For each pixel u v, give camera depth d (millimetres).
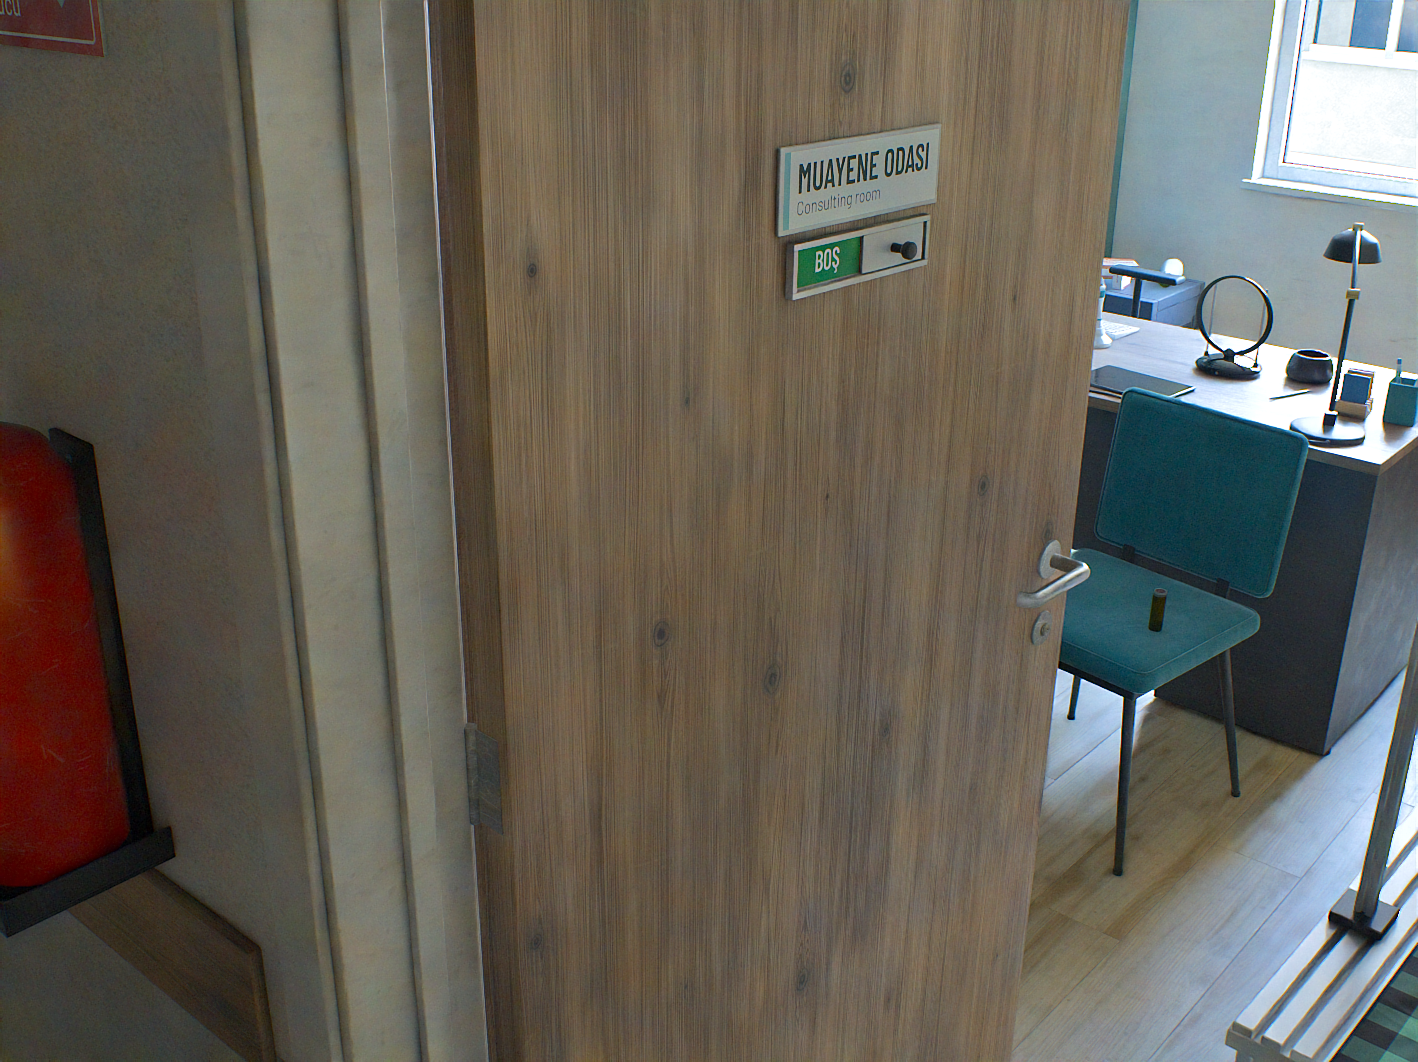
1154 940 2879
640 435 1322
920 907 1967
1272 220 5220
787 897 1715
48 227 1261
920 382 1626
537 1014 1438
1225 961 2821
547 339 1211
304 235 1071
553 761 1355
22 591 1258
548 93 1142
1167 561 3328
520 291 1176
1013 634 1948
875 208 1474
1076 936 2889
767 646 1551
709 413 1383
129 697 1414
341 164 1079
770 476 1476
